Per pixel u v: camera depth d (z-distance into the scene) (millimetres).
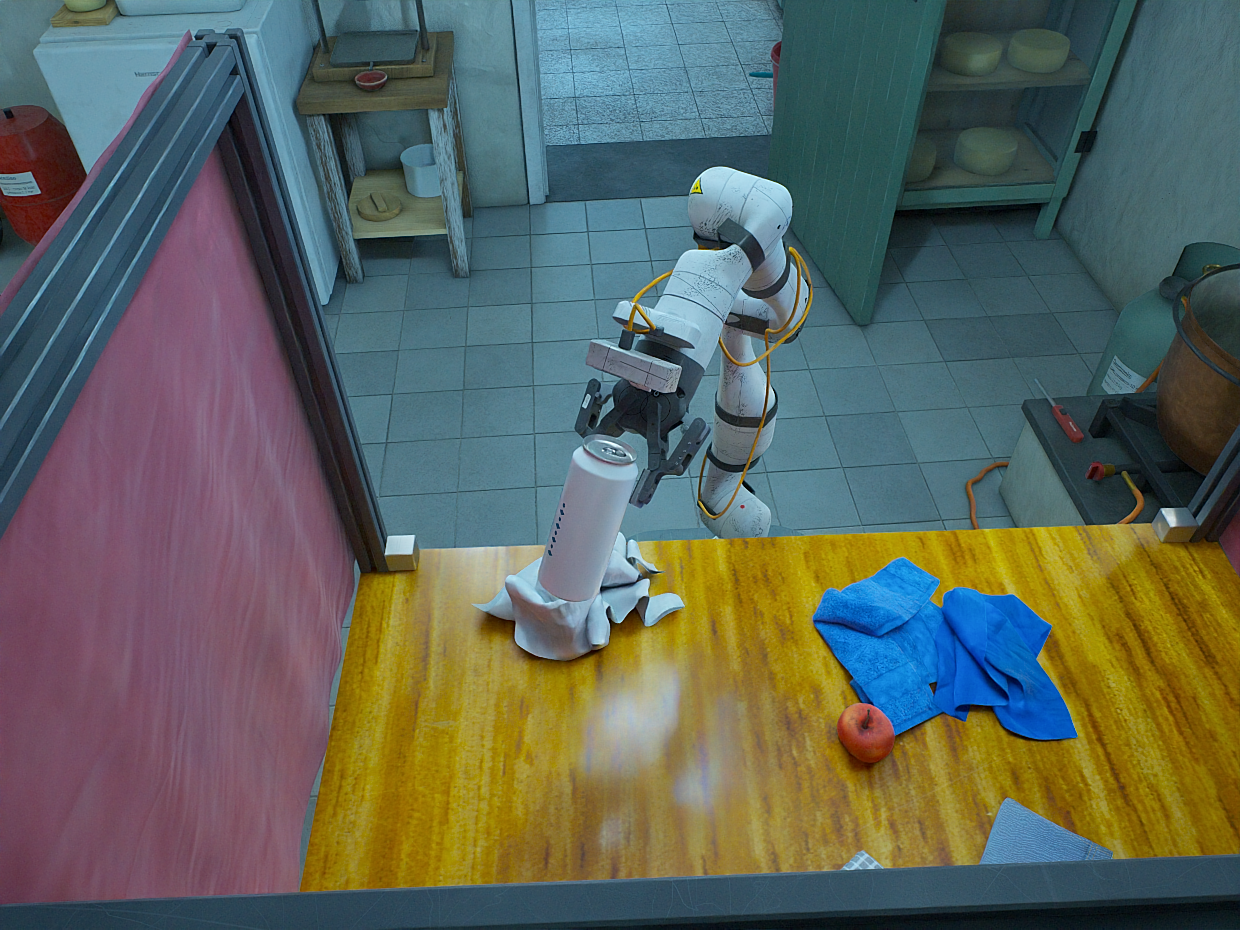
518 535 2332
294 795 1061
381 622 1284
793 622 1273
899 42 2356
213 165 884
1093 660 1224
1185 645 1238
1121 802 1092
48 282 574
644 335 950
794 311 1191
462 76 3078
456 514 2388
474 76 3081
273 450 1030
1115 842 1060
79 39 2395
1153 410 1994
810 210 3078
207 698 831
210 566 847
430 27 2961
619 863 1053
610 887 318
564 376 2750
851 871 321
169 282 783
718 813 1091
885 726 1103
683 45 4384
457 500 2421
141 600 717
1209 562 1332
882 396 2667
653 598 1300
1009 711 1173
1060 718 1166
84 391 651
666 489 2431
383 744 1158
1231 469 1261
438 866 1053
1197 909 318
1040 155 2968
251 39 2373
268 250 965
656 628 1270
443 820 1090
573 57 4311
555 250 3211
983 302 2967
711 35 4460
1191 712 1170
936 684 1203
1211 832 1066
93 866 637
